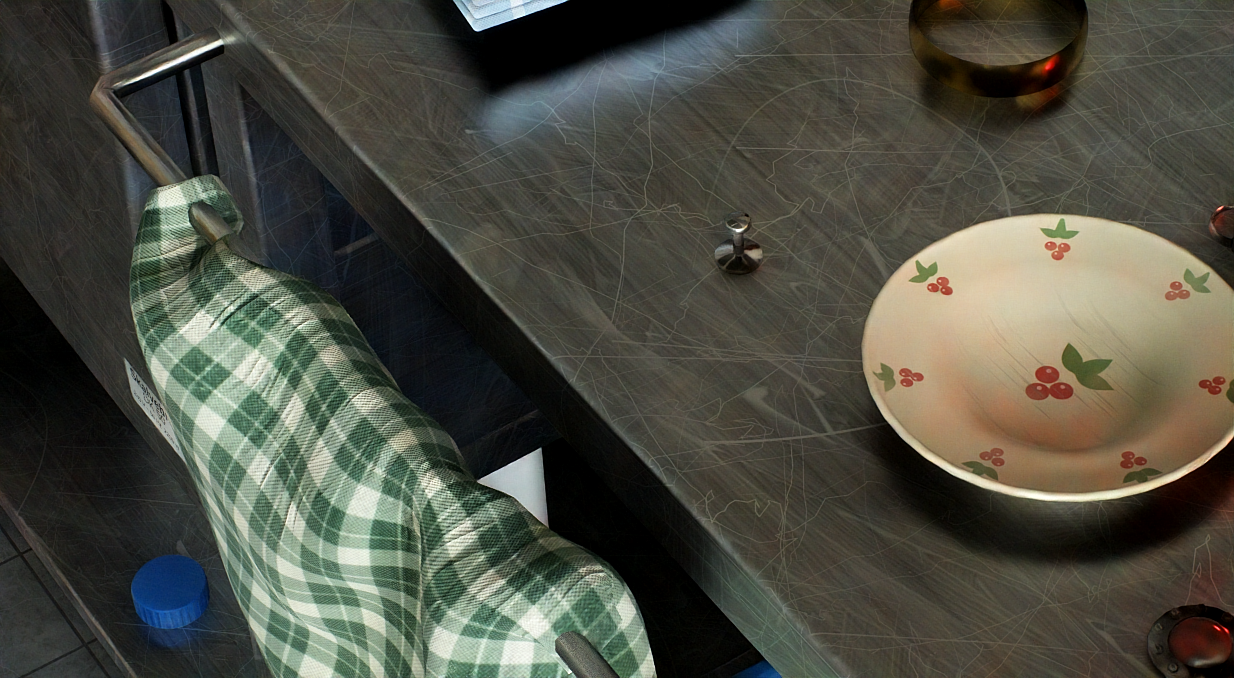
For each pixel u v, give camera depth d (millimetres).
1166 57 1266
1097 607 1077
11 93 1651
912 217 1210
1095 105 1248
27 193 1796
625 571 2205
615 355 1167
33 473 2292
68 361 2367
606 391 1155
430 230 1219
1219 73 1258
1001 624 1073
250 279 1222
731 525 1109
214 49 1332
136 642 2181
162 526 2252
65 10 1503
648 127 1251
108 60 1492
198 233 1258
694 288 1189
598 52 1283
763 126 1248
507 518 1137
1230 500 1106
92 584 2218
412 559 1196
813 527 1106
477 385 1770
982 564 1092
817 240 1203
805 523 1108
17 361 2370
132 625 2191
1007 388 1138
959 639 1070
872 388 1118
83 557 2235
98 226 1616
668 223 1213
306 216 1489
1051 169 1224
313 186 1480
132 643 2181
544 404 1193
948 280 1158
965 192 1218
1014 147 1234
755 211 1216
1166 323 1143
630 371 1161
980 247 1168
